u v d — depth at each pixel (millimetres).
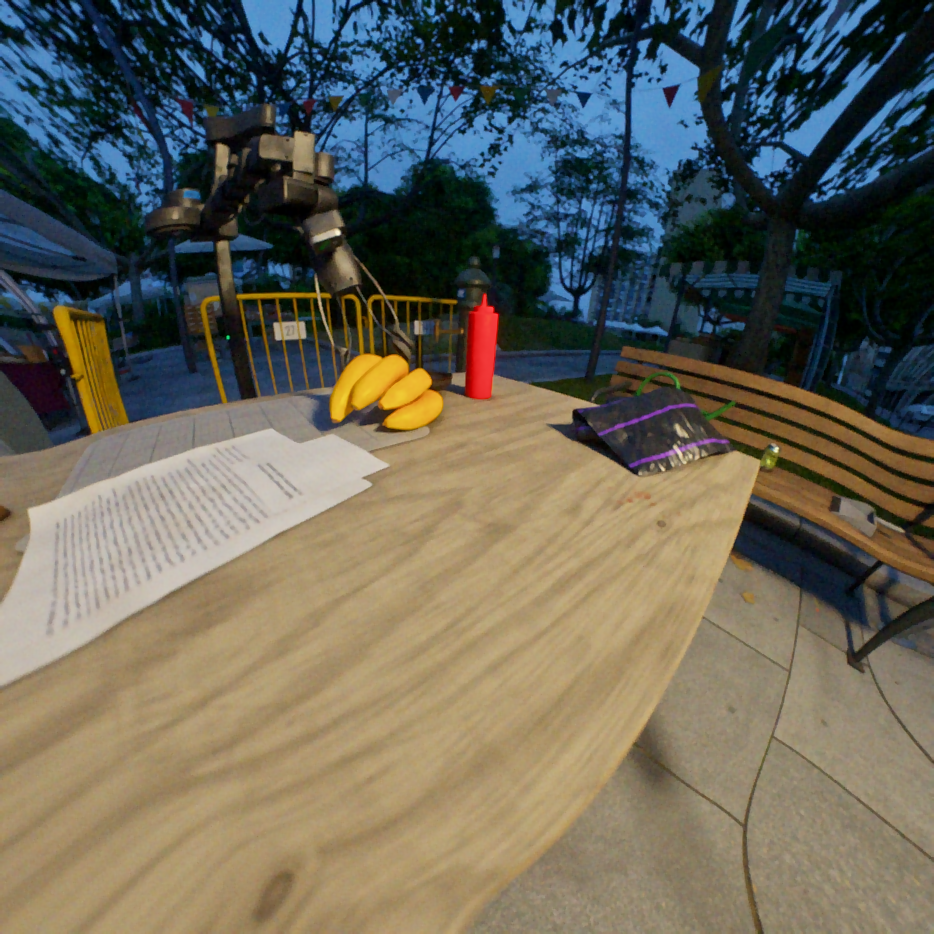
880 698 613
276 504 245
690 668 840
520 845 80
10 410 832
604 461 370
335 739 109
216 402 2906
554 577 200
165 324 6932
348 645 148
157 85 3823
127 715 89
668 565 214
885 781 481
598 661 148
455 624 165
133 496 227
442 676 139
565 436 437
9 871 62
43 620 112
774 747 561
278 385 3580
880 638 655
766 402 1202
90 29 2856
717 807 467
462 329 1820
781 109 3403
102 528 187
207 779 81
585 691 134
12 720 82
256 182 350
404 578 191
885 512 1515
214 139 437
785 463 2113
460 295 1736
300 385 3611
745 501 304
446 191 19074
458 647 153
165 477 262
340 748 106
